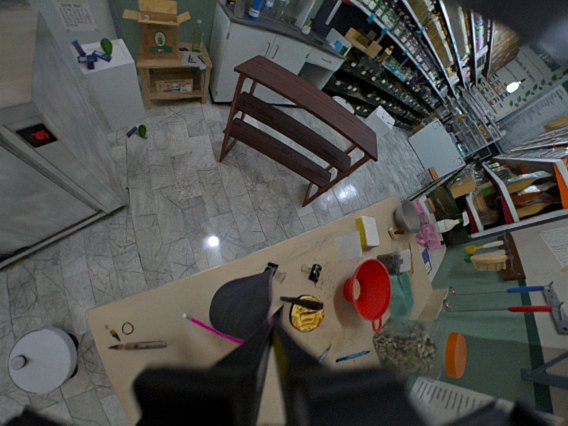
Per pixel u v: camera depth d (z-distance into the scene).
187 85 1.225
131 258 0.863
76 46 0.505
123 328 0.213
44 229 0.530
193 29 1.034
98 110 0.982
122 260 0.832
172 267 0.966
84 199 0.620
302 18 1.126
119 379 0.178
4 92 0.186
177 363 0.231
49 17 0.509
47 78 0.291
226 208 1.255
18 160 0.284
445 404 0.221
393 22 1.286
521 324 0.258
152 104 1.232
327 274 0.431
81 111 0.529
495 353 0.248
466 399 0.205
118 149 0.999
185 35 1.053
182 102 1.377
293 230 1.435
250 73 0.684
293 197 1.545
